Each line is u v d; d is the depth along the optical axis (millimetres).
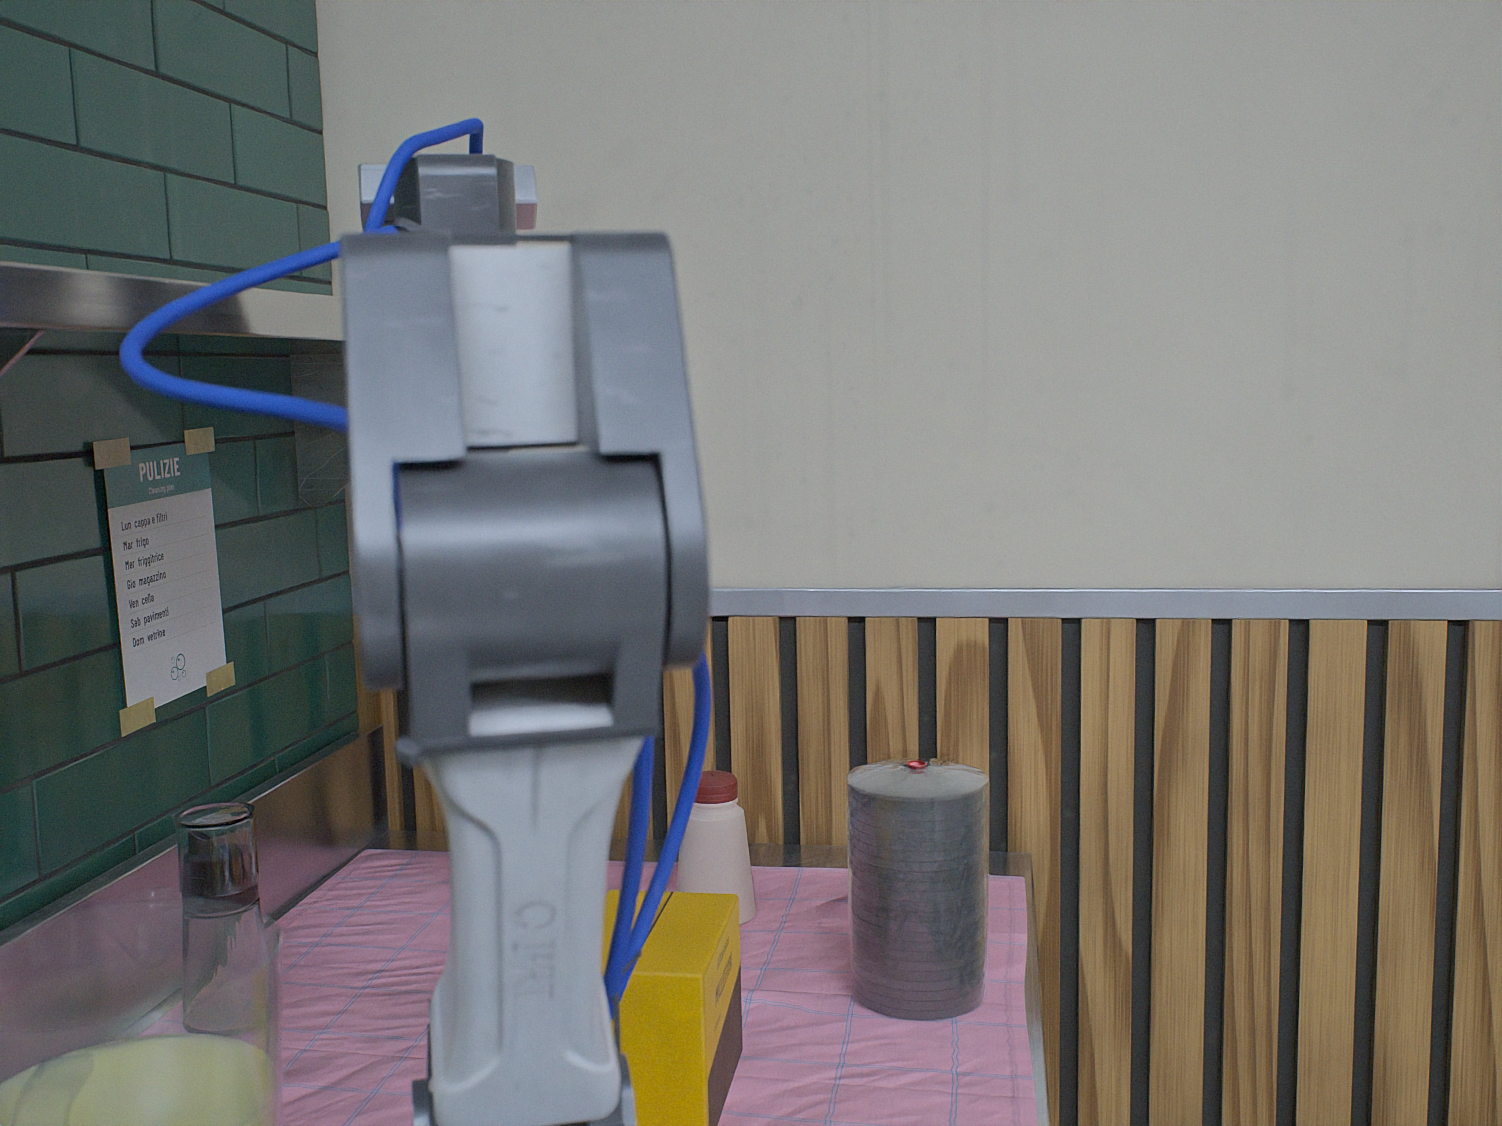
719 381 1246
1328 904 1203
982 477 1215
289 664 1214
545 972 462
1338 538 1169
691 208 1230
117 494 970
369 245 386
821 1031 906
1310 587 1178
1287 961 1227
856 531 1241
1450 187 1119
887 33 1181
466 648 371
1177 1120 1252
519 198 748
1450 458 1145
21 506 880
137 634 992
